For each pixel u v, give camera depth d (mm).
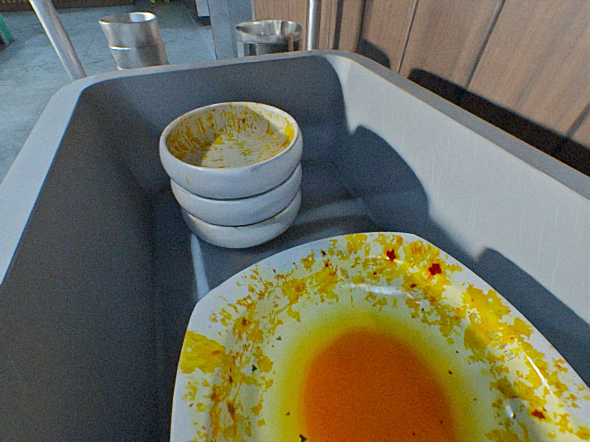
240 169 221
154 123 330
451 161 233
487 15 289
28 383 114
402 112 275
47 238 154
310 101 382
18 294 124
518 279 196
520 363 146
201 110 299
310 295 191
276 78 351
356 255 190
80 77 455
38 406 114
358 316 186
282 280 179
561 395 131
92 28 3147
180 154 289
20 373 112
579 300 167
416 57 387
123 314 198
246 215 251
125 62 384
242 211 248
